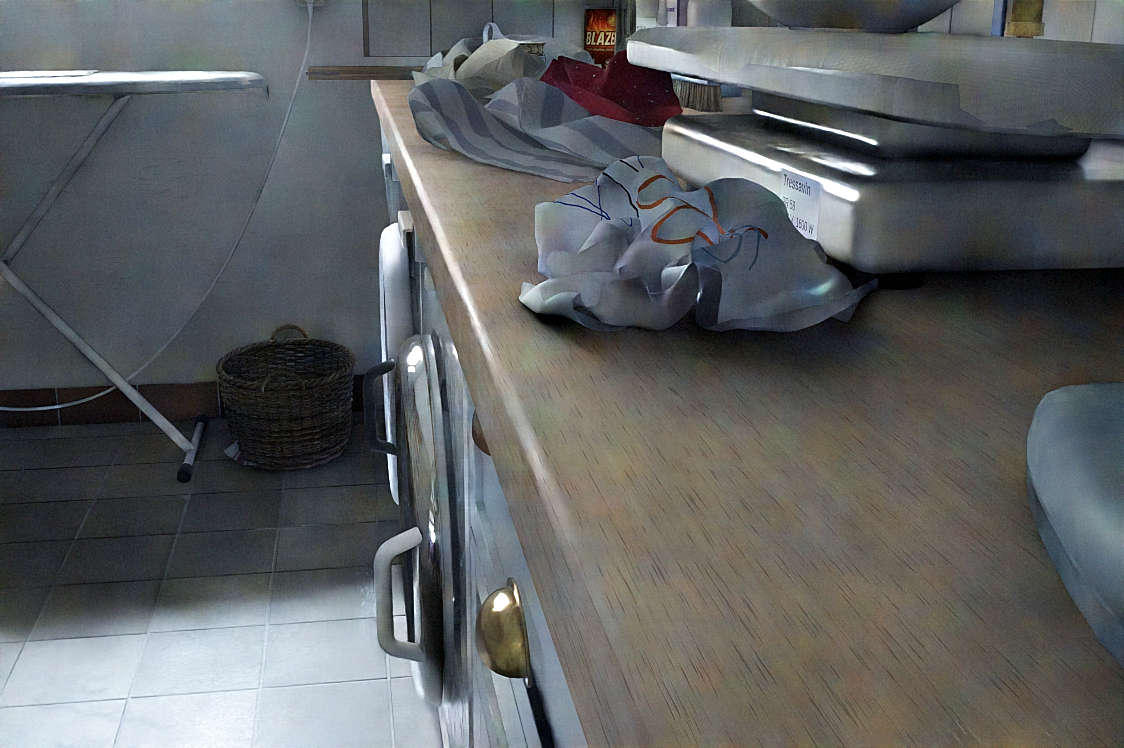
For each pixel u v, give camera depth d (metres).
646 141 0.927
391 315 1.757
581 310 0.484
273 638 1.958
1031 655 0.228
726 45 0.610
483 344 0.441
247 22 2.723
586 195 0.533
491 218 0.689
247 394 2.582
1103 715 0.208
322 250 2.917
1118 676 0.220
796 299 0.458
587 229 0.532
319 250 2.916
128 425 2.934
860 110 0.451
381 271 2.066
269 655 1.906
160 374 2.938
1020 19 1.053
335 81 2.799
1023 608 0.246
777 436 0.345
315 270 2.929
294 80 2.781
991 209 0.507
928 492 0.305
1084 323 0.474
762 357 0.422
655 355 0.423
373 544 2.306
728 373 0.403
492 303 0.494
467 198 0.759
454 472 1.177
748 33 0.643
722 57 0.611
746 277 0.471
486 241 0.622
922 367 0.412
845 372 0.406
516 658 0.703
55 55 2.668
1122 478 0.230
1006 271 0.567
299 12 2.736
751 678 0.220
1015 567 0.264
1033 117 0.385
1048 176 0.529
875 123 0.568
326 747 1.670
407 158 0.960
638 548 0.273
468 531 1.082
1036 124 0.386
